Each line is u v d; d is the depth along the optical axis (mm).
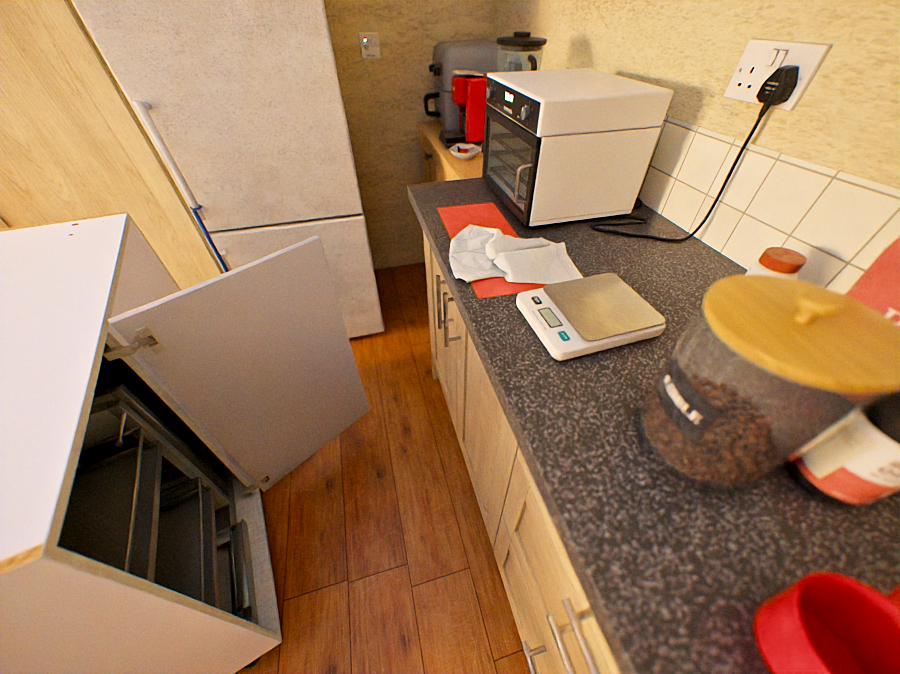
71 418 527
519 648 1011
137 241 1003
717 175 772
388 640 1023
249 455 1084
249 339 904
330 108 1175
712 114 768
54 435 508
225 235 1350
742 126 716
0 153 1132
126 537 701
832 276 618
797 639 276
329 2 1494
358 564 1157
